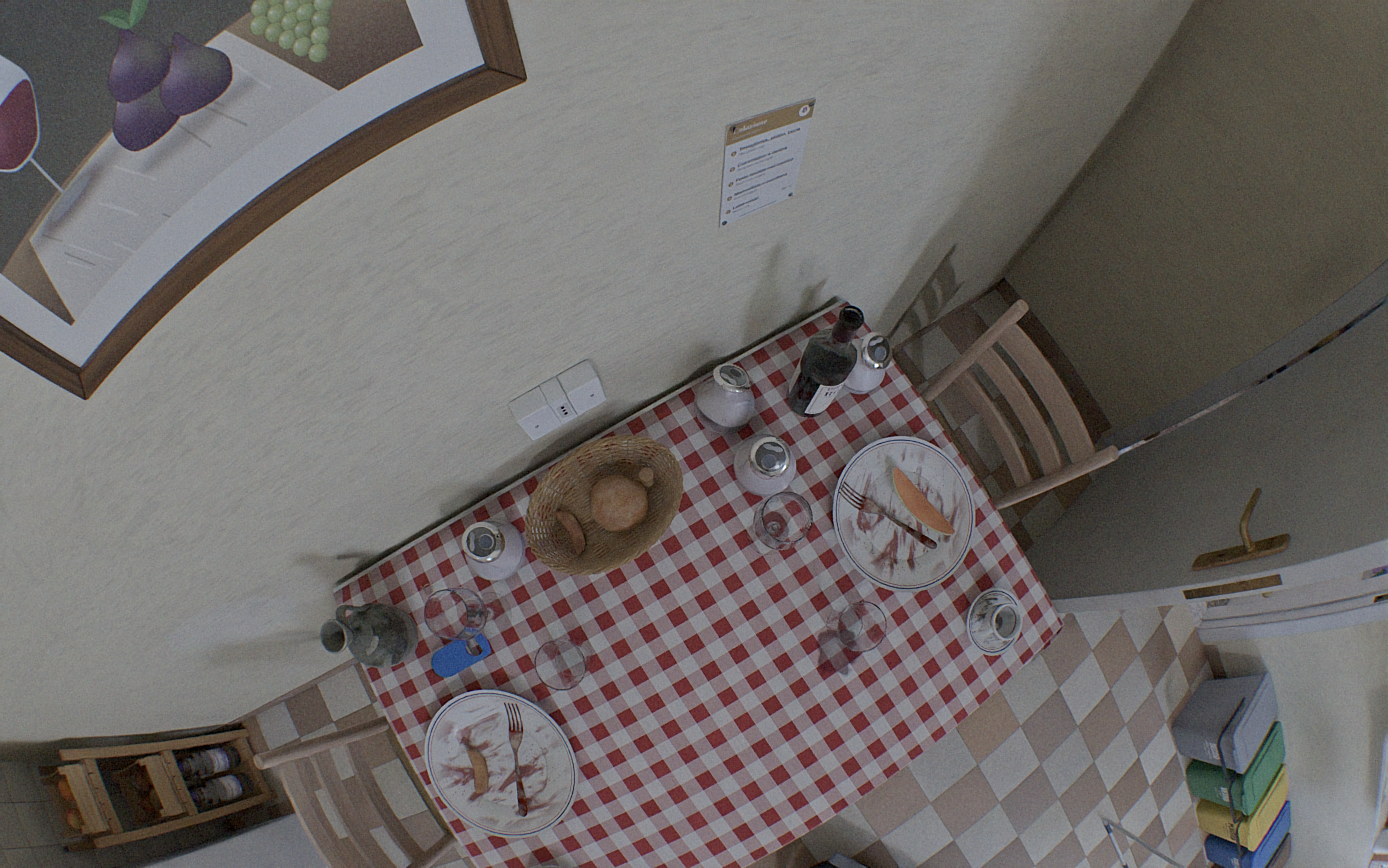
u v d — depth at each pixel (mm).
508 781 676
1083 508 1432
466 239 381
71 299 158
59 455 215
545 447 831
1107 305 1387
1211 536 659
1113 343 1432
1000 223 1138
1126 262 1232
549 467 849
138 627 465
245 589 606
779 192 557
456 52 233
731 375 779
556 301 524
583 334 608
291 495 510
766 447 740
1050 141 826
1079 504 1498
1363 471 309
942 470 828
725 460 853
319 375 397
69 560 282
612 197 435
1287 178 564
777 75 393
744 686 737
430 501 753
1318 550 341
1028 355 869
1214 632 1275
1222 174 760
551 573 793
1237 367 960
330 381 413
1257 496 528
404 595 775
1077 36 506
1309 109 394
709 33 321
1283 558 414
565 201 408
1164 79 768
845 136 523
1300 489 467
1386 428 279
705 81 365
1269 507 533
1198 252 957
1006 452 1039
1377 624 456
